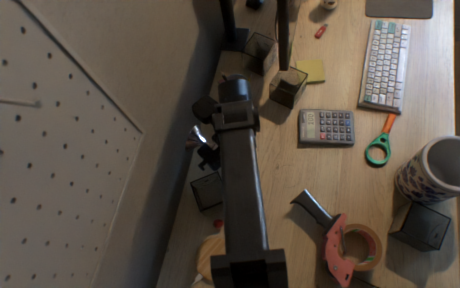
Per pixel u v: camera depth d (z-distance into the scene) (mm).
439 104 831
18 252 334
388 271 704
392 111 835
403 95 842
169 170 802
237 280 389
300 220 770
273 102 899
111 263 586
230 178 413
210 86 1043
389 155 787
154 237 776
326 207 773
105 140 463
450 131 801
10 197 313
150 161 681
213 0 922
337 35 954
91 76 398
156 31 609
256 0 1001
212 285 743
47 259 379
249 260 343
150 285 803
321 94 888
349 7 986
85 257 456
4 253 318
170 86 720
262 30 999
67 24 382
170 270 769
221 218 798
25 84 308
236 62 967
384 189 770
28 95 313
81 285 458
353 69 904
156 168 719
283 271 339
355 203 767
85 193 431
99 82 416
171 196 848
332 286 708
